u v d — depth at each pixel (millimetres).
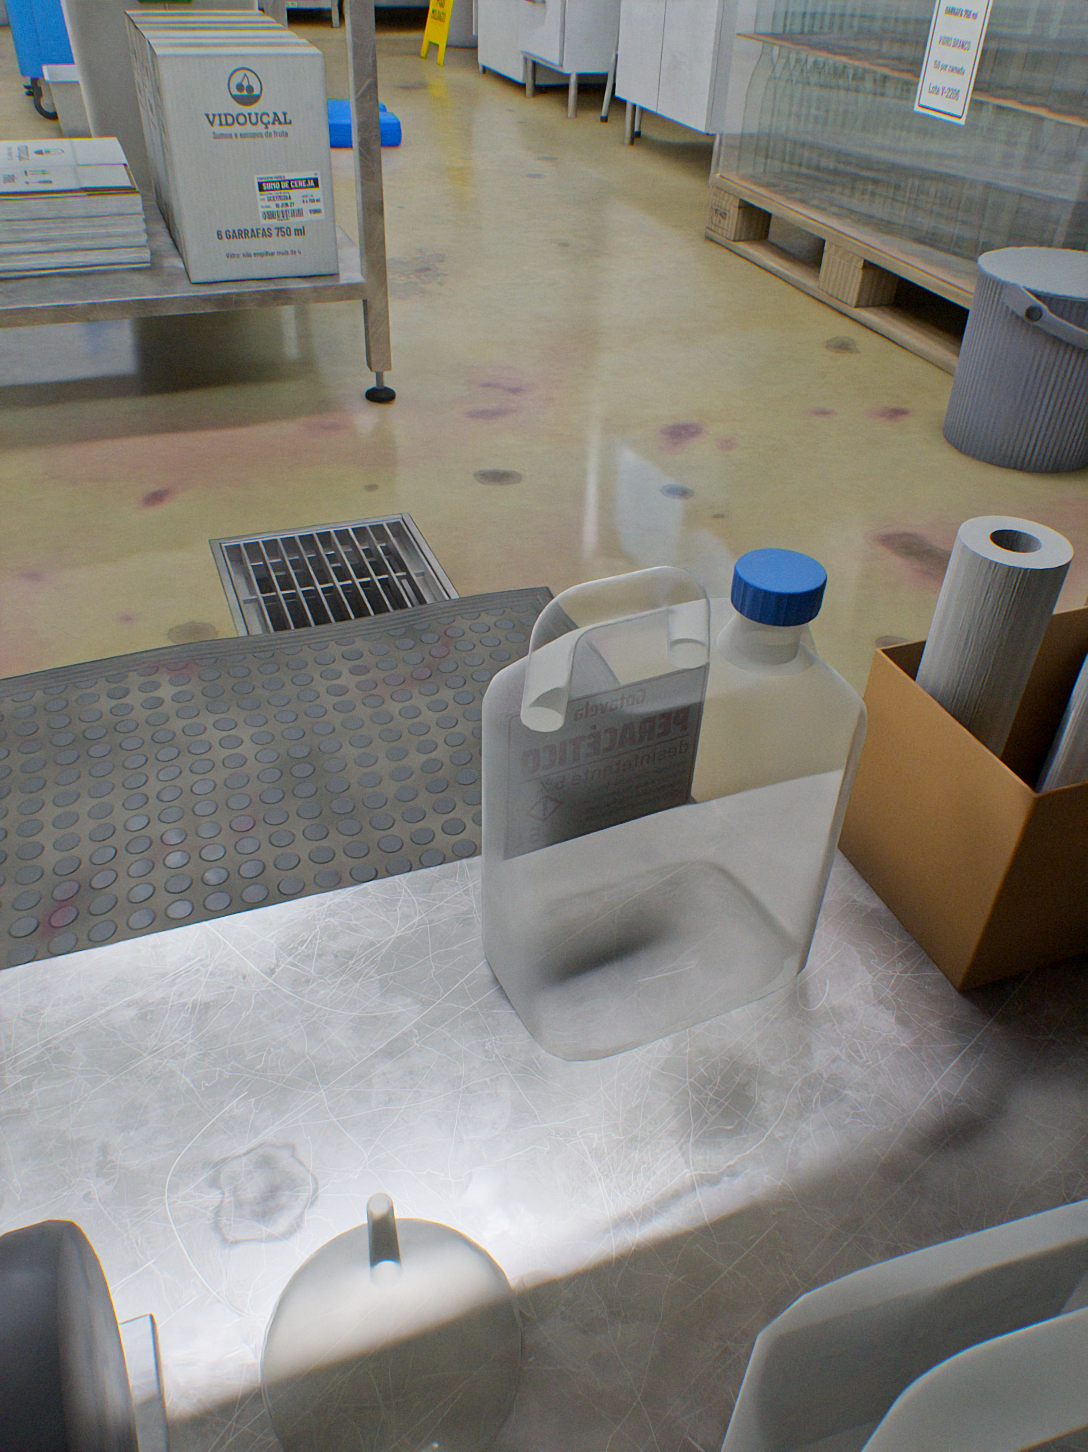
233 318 2247
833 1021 678
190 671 1276
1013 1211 585
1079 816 628
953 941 693
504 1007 677
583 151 3652
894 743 710
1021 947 693
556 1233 567
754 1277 553
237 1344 520
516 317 2313
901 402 2015
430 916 733
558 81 4483
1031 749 833
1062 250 1821
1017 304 1664
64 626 1349
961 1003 692
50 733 1179
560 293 2451
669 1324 534
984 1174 601
